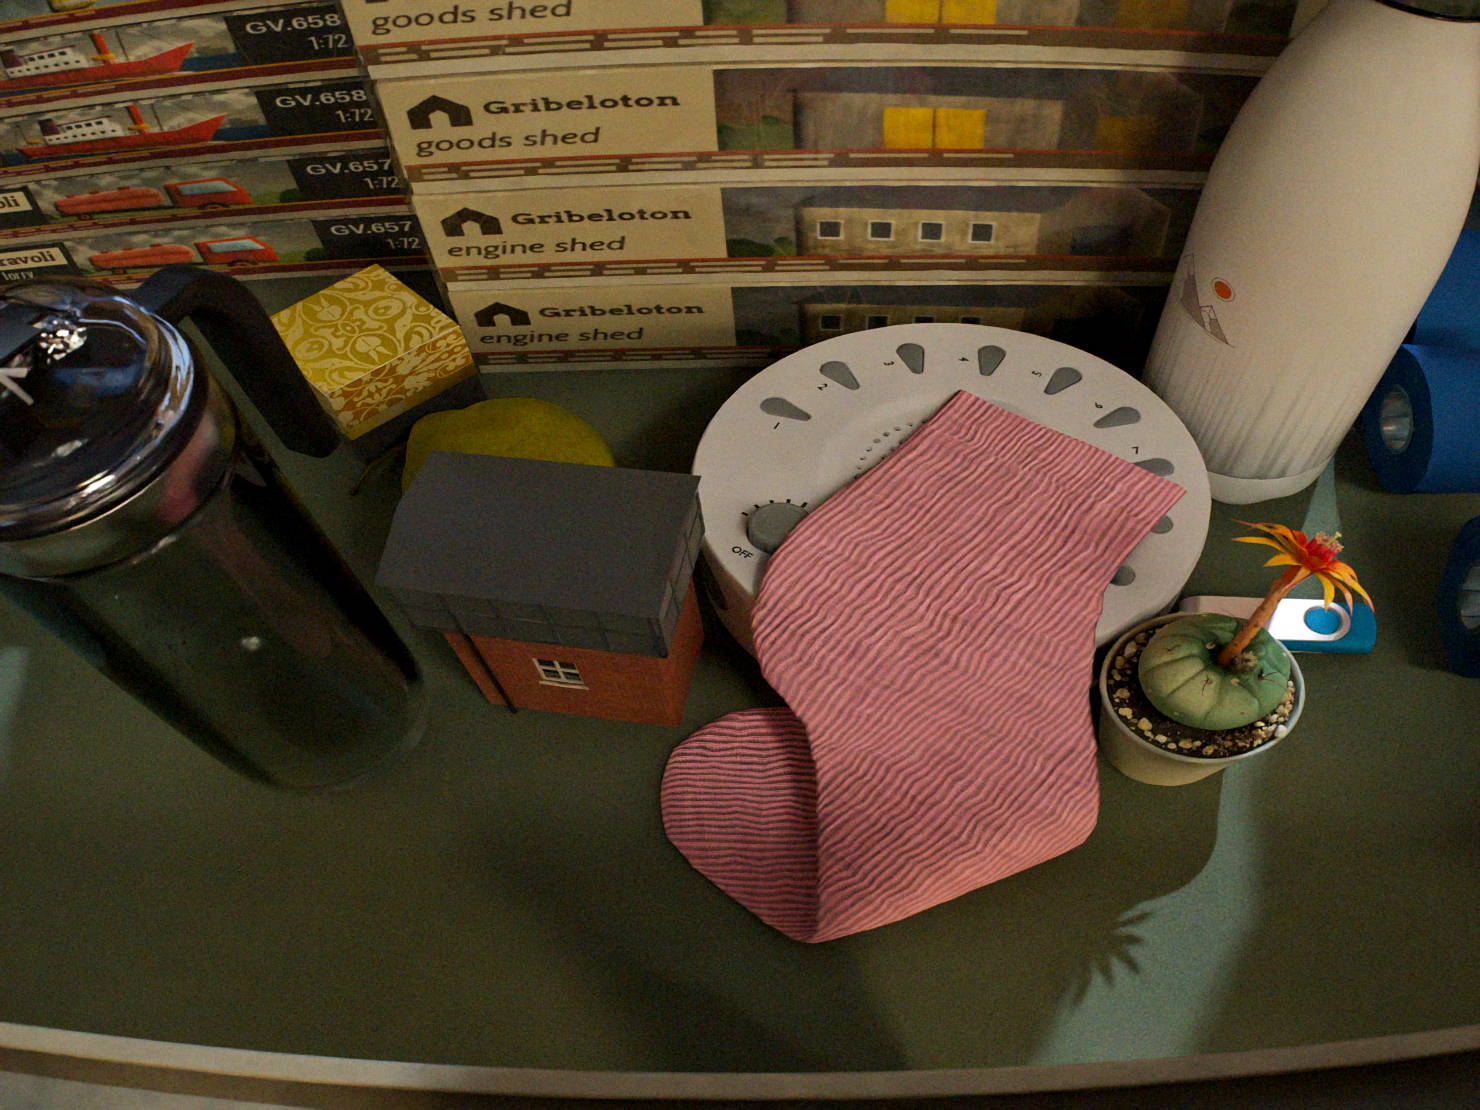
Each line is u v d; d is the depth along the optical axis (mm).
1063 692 372
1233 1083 186
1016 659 367
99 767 413
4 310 236
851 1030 361
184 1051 186
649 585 328
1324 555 309
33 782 410
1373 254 326
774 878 386
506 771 411
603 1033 362
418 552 335
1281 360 374
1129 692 371
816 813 384
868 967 372
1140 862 387
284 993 369
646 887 388
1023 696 372
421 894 388
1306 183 315
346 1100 189
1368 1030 351
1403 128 292
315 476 479
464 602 338
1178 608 437
